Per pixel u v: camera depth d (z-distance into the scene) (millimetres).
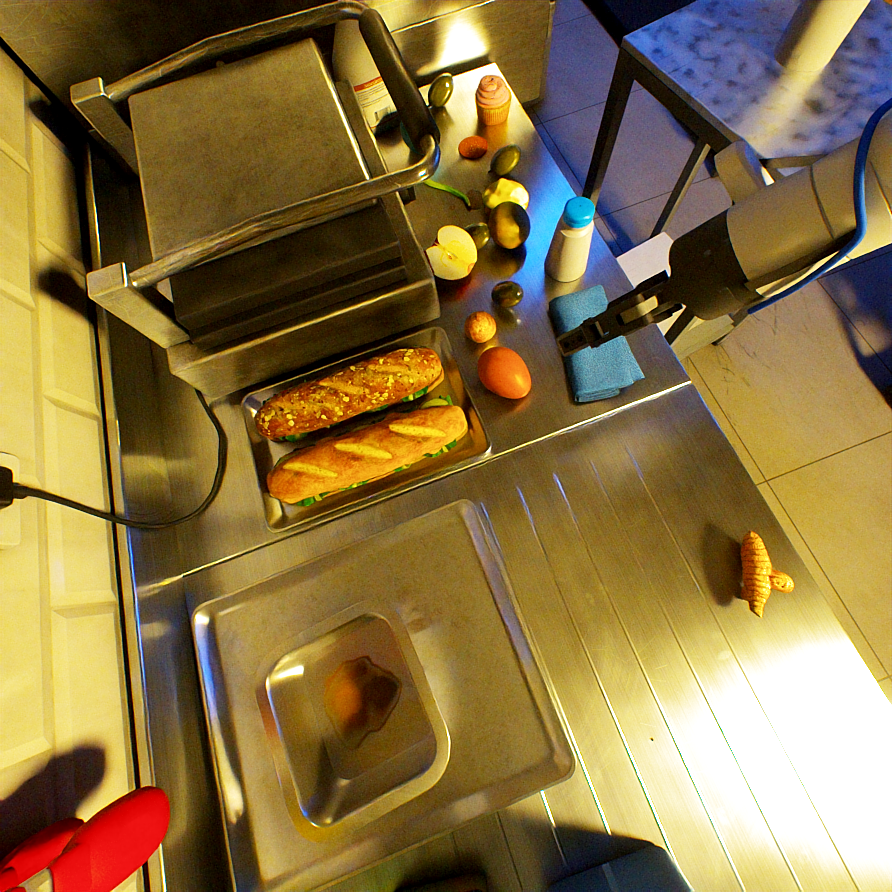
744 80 738
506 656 470
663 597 481
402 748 446
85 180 646
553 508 521
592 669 463
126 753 396
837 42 696
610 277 619
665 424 544
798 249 279
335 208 427
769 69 742
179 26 606
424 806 432
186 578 526
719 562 489
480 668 468
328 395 517
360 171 448
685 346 1387
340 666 474
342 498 539
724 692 448
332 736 454
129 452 513
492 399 572
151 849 299
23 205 516
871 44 743
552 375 577
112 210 669
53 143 621
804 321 1548
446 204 684
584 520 514
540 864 415
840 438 1406
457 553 508
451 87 722
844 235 262
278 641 491
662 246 1396
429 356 537
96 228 614
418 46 732
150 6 578
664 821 418
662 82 774
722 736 437
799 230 274
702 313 341
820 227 267
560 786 433
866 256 1614
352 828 378
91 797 353
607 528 509
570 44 2104
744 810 417
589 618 480
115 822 284
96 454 487
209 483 563
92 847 268
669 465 528
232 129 483
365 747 449
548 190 678
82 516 440
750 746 432
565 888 394
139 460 525
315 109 483
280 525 526
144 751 399
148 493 519
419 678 412
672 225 1721
